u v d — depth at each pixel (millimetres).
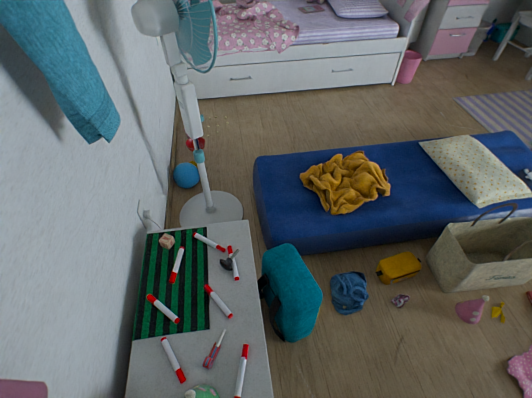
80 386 731
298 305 1097
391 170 1837
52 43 560
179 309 1013
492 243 1622
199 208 1864
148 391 861
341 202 1619
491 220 1455
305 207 1668
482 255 1656
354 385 1260
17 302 562
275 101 2753
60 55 578
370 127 2465
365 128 2457
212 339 952
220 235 1216
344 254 1678
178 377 870
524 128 2416
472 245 1619
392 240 1613
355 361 1320
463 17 2924
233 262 1113
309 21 2646
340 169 1723
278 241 1528
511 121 2482
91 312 821
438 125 2469
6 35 615
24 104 645
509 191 1618
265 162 1897
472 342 1364
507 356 1324
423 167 1850
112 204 1042
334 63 2675
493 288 1533
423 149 1955
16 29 529
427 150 1862
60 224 725
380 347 1356
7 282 543
